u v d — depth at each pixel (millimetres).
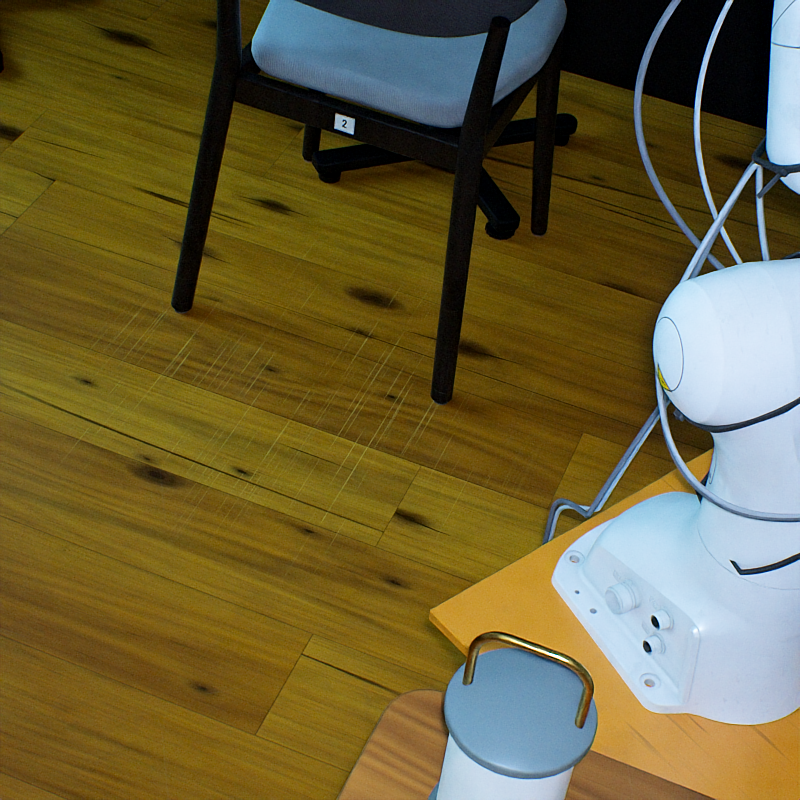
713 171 3114
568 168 3076
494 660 1056
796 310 1072
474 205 2400
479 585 1385
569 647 1346
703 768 1273
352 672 2190
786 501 1163
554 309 2775
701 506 1256
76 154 2959
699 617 1264
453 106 2363
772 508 1173
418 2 2199
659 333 1107
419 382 2612
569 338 2724
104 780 2034
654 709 1305
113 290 2701
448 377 2547
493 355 2675
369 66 2404
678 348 1085
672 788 1208
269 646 2207
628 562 1324
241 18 3346
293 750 2092
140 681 2146
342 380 2598
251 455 2460
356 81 2388
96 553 2295
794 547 1194
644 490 1485
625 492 2480
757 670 1279
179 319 2665
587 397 2624
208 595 2260
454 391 2604
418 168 3030
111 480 2397
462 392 2605
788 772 1278
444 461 2490
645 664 1329
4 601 2219
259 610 2250
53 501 2357
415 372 2628
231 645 2202
